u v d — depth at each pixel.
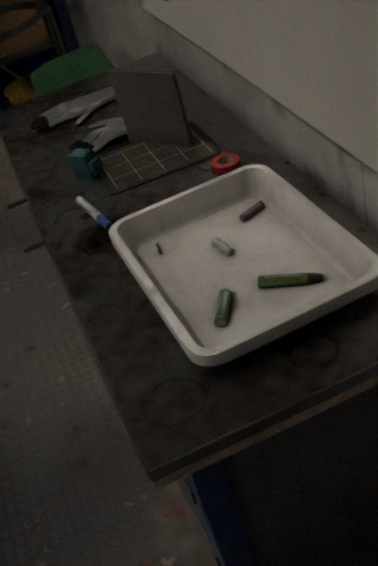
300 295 1.074
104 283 1.211
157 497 1.942
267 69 1.248
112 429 2.166
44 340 2.556
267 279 1.096
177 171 1.443
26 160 1.636
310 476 1.166
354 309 1.032
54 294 2.752
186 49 1.714
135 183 1.438
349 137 1.062
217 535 1.071
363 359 0.955
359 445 1.171
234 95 1.529
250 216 1.249
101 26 2.561
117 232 1.227
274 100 1.330
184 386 0.991
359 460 1.193
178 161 1.468
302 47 1.082
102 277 1.226
